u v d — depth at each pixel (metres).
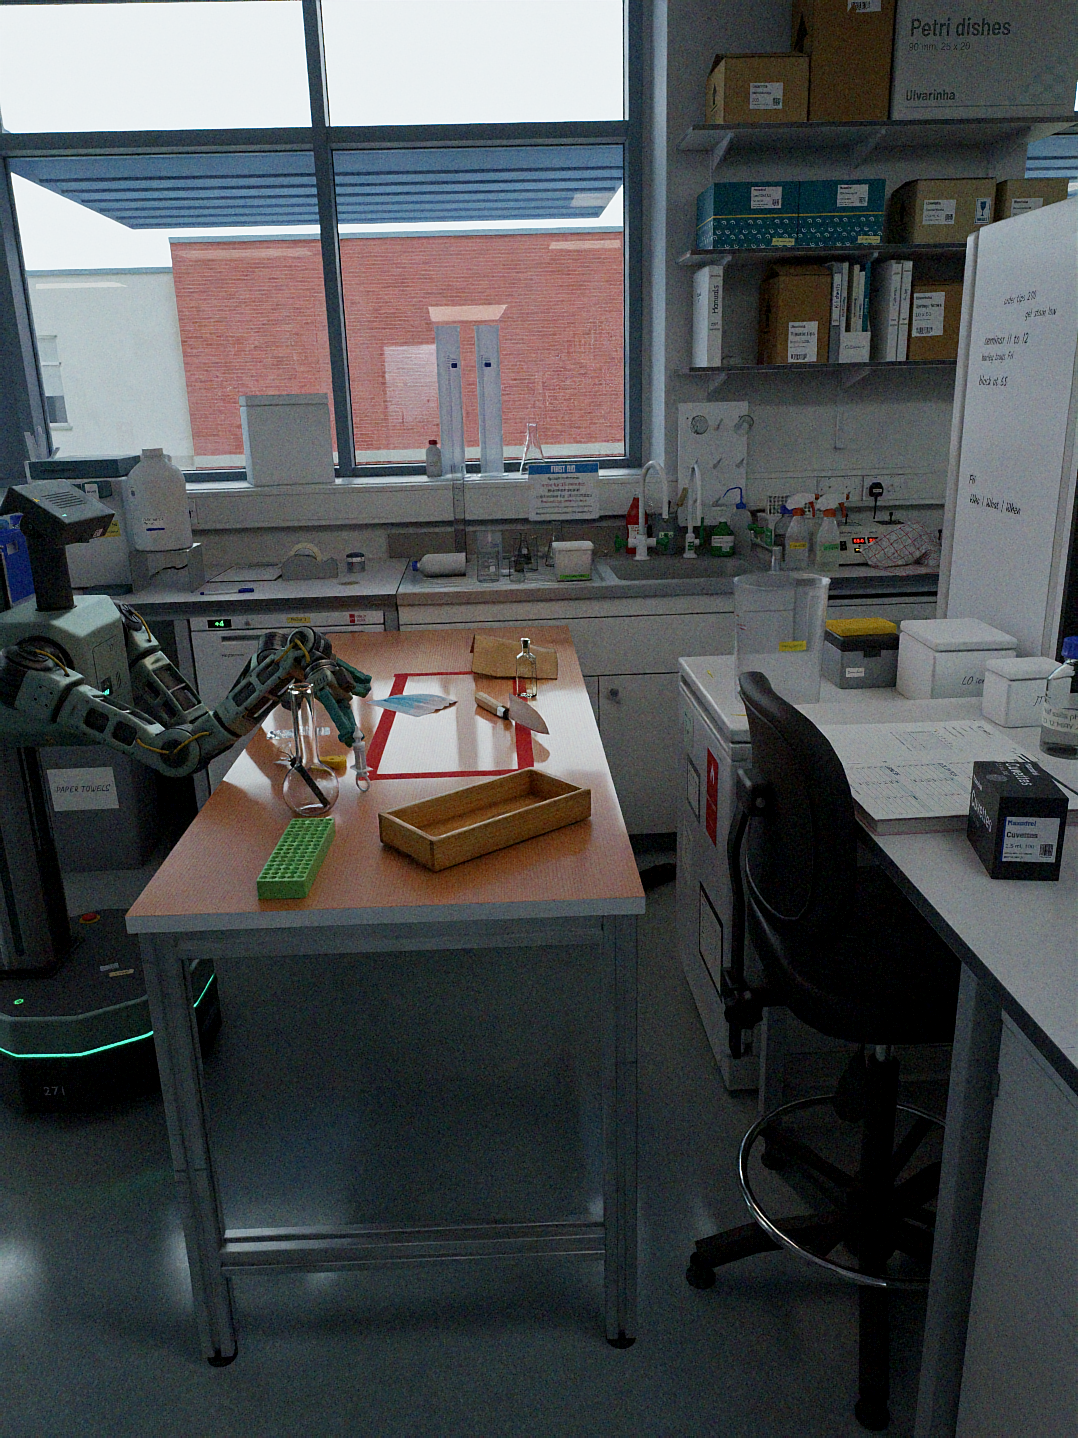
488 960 2.906
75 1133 2.267
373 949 1.498
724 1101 2.306
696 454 3.755
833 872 1.422
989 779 1.289
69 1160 2.187
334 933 1.489
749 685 1.555
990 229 2.202
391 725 2.270
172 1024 1.537
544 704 2.388
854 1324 1.752
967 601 2.376
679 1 3.434
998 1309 1.203
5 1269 1.916
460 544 3.877
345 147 3.885
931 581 3.264
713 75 3.363
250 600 3.181
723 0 3.439
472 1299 1.823
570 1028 2.586
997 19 3.233
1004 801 1.237
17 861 2.298
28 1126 2.294
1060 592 1.993
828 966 1.560
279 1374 1.694
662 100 3.584
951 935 1.162
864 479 3.839
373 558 3.893
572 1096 2.338
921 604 3.336
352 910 1.469
